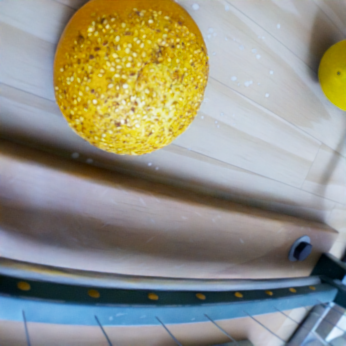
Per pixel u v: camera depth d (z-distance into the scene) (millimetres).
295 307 177
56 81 116
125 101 113
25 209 122
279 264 224
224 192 200
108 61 107
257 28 172
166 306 121
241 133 191
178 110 124
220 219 175
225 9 159
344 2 200
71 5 124
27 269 108
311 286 198
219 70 169
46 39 124
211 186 193
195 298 135
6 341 136
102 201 137
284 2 175
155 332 185
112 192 138
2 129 128
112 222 143
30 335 142
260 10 169
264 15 171
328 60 176
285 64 190
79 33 108
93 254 144
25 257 128
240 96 181
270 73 186
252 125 193
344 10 203
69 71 110
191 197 171
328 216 279
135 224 149
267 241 205
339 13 201
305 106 211
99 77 109
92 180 133
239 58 173
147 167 168
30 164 118
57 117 138
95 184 133
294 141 217
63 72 112
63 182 126
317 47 200
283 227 208
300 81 201
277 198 229
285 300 168
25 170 117
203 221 169
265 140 203
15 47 119
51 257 134
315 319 334
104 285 124
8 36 116
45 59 127
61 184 126
